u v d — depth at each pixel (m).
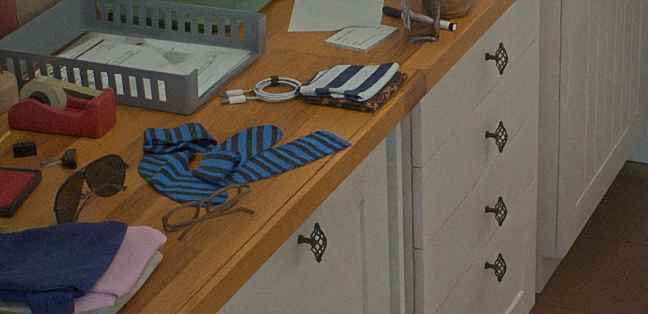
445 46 2.588
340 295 2.413
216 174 2.180
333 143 2.283
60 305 1.880
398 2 2.768
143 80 2.397
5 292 1.910
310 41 2.627
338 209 2.337
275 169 2.218
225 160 2.190
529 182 3.203
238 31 2.598
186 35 2.638
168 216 2.048
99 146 2.311
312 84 2.433
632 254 3.842
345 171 2.275
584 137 3.660
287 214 2.120
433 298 2.781
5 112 2.425
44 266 1.954
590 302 3.659
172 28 2.702
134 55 2.588
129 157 2.275
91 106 2.310
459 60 2.719
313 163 2.237
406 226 2.692
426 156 2.643
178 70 2.527
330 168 2.226
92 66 2.422
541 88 3.485
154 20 2.653
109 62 2.567
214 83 2.478
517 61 3.015
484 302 3.079
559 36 3.417
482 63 2.831
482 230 2.973
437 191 2.717
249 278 2.045
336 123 2.348
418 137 2.613
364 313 2.508
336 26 2.678
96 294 1.894
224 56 2.571
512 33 2.962
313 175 2.208
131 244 1.986
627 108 4.001
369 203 2.441
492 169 2.972
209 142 2.297
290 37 2.646
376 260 2.503
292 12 2.743
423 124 2.608
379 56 2.562
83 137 2.339
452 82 2.704
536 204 3.273
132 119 2.388
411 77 2.488
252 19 2.575
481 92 2.849
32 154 2.290
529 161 3.182
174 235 2.070
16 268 1.986
